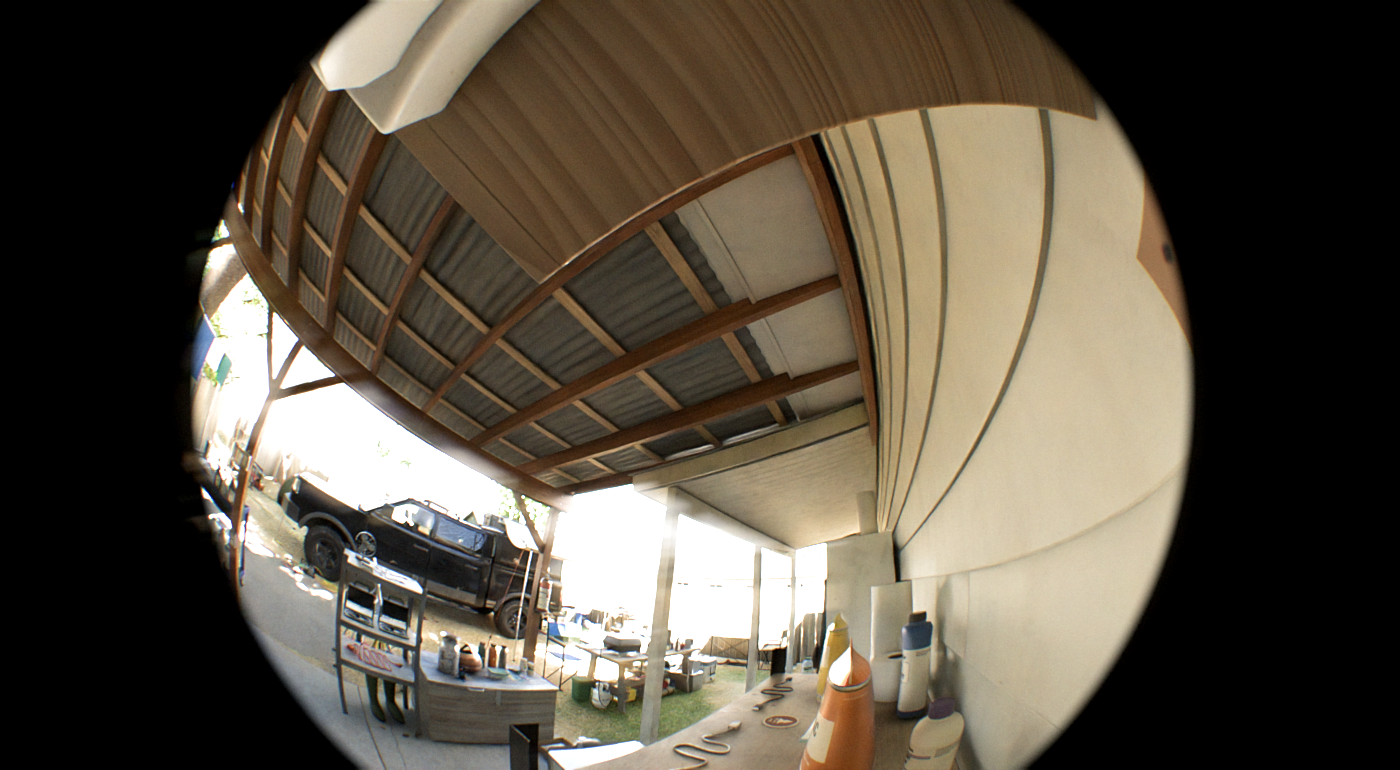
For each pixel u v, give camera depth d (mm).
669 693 2938
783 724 324
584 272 1265
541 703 1348
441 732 576
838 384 1702
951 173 171
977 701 127
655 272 1287
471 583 3613
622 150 72
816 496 2728
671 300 1412
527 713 1203
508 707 1123
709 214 1001
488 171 73
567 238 98
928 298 367
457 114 53
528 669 1628
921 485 691
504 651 1615
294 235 513
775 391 1706
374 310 1255
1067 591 65
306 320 901
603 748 623
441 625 2812
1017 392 181
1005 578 184
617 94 58
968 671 202
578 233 96
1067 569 75
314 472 3816
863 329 1070
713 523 2646
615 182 81
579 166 76
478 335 1519
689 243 1181
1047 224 79
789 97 55
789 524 3483
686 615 6278
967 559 309
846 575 1396
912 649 308
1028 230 98
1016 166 79
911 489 877
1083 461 79
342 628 884
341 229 665
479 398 1984
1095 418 68
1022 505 166
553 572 5227
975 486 307
